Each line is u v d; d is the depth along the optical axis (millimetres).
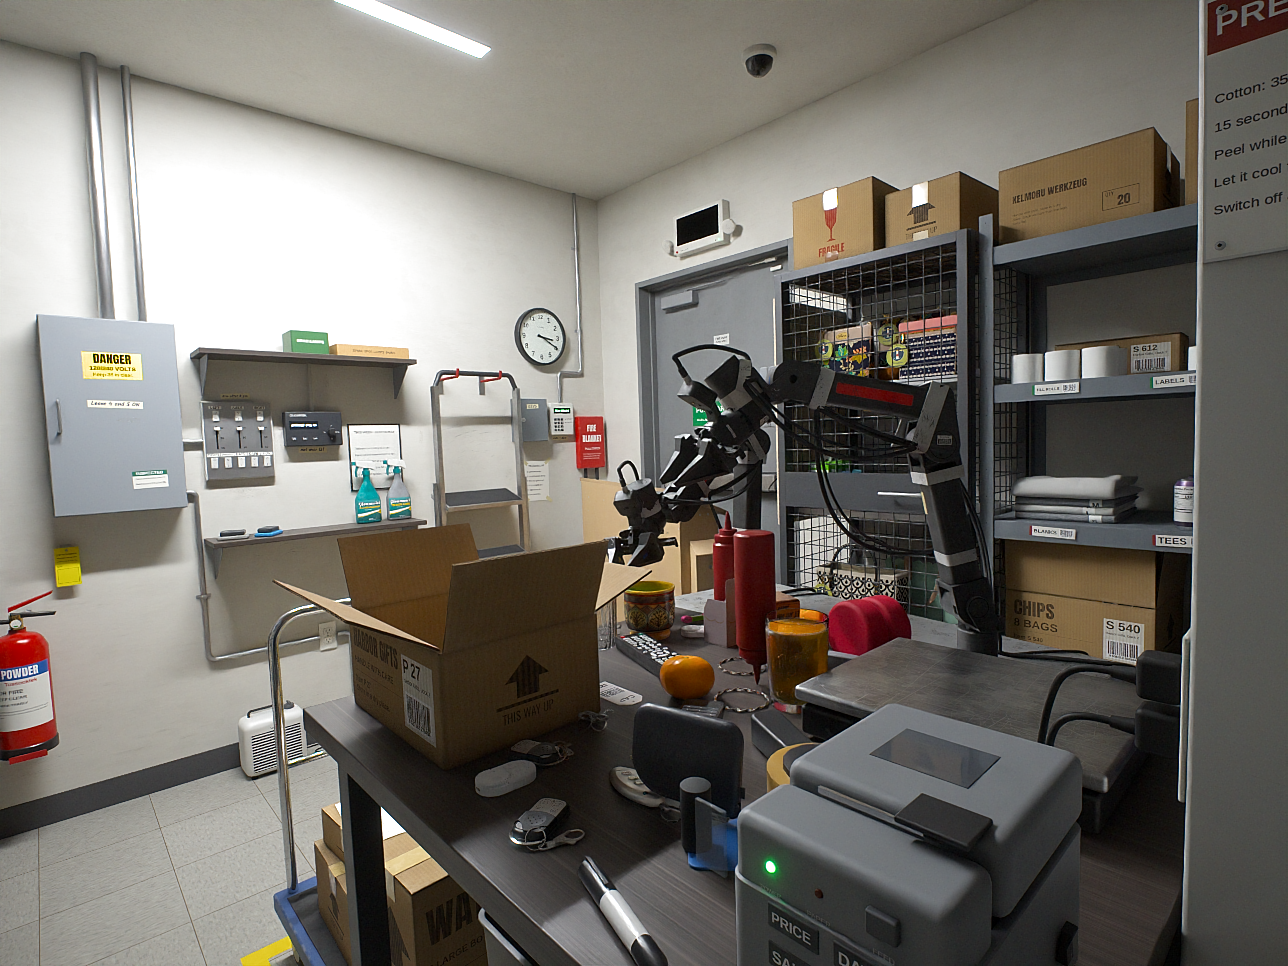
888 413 1043
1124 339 1845
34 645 2087
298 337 2579
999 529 1865
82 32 2090
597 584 805
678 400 3544
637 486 1326
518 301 3434
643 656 987
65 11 1987
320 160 2769
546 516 3584
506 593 715
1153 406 1958
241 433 2578
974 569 1050
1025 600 1889
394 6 2034
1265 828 412
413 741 748
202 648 2527
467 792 652
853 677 762
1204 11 405
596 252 3770
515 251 3414
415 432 3079
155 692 2429
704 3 2072
